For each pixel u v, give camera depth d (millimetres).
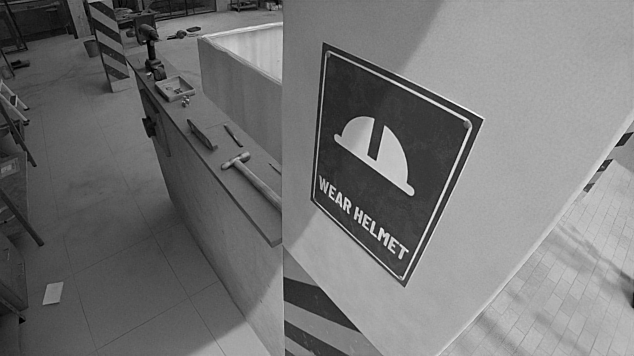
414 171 379
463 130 306
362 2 343
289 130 583
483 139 295
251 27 2026
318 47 433
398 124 371
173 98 1330
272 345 1540
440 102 314
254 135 1756
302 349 1114
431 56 305
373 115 398
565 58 211
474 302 380
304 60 469
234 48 2059
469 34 264
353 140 447
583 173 230
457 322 418
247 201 914
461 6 259
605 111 202
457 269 384
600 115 206
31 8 5915
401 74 343
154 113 1552
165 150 1681
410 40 316
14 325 1543
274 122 1513
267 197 911
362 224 508
